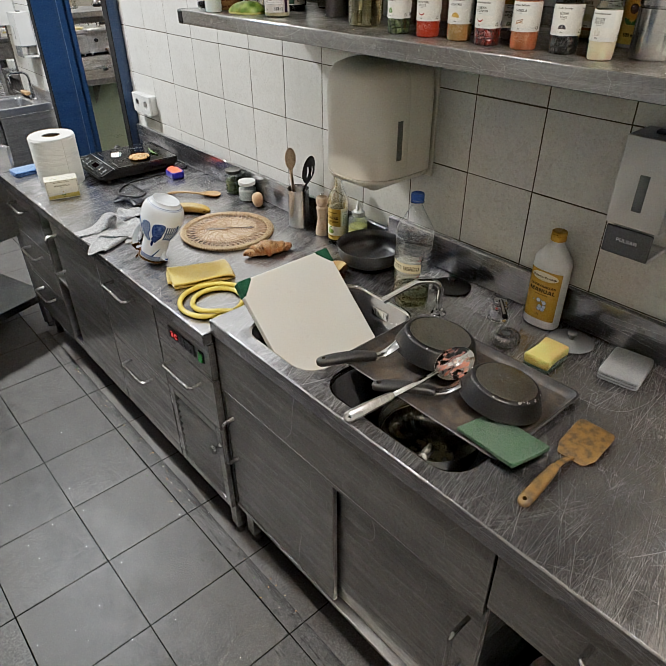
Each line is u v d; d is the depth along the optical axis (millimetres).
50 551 2034
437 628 1337
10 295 3079
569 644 980
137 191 2490
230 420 1723
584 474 1108
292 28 1335
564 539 990
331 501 1452
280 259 1955
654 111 1208
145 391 2244
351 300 1687
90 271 2200
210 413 1800
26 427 2550
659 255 1268
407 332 1375
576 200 1405
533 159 1450
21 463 2376
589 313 1468
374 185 1589
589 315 1470
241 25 1468
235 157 2463
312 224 2189
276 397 1458
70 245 2273
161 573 1960
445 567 1171
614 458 1141
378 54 1177
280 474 1627
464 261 1710
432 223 1776
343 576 1618
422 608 1355
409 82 1479
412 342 1349
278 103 2115
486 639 1239
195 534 2086
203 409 1833
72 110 3778
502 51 1012
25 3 3594
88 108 3836
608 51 918
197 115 2567
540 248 1528
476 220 1649
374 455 1196
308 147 2081
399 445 1176
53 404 2674
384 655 1553
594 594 907
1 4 3694
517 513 1035
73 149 2509
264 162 2318
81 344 2775
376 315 1689
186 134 2702
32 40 3658
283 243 1983
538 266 1449
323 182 2092
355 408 1230
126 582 1934
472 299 1642
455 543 1115
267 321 1544
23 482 2293
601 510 1039
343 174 1612
